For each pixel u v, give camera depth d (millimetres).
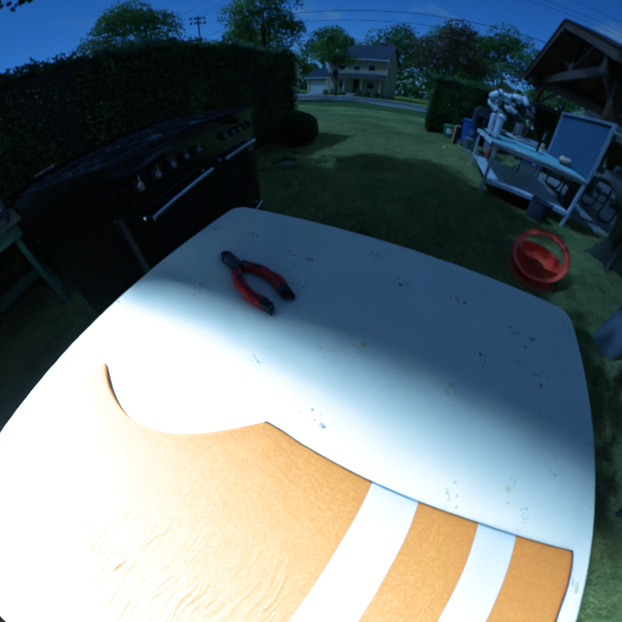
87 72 1008
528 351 276
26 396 831
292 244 427
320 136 4095
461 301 339
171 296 344
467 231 1814
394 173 2668
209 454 197
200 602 106
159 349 282
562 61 2219
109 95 1308
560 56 2128
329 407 241
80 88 1072
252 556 140
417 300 339
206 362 273
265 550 144
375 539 150
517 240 1500
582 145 1705
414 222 1867
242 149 1061
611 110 1235
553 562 101
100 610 76
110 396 225
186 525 151
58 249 611
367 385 257
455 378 258
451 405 236
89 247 594
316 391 253
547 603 74
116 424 205
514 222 2092
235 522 158
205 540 145
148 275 379
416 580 122
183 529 148
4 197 919
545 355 269
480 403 235
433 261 401
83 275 712
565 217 2074
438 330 304
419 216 1929
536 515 143
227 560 135
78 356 266
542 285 1385
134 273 670
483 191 2606
